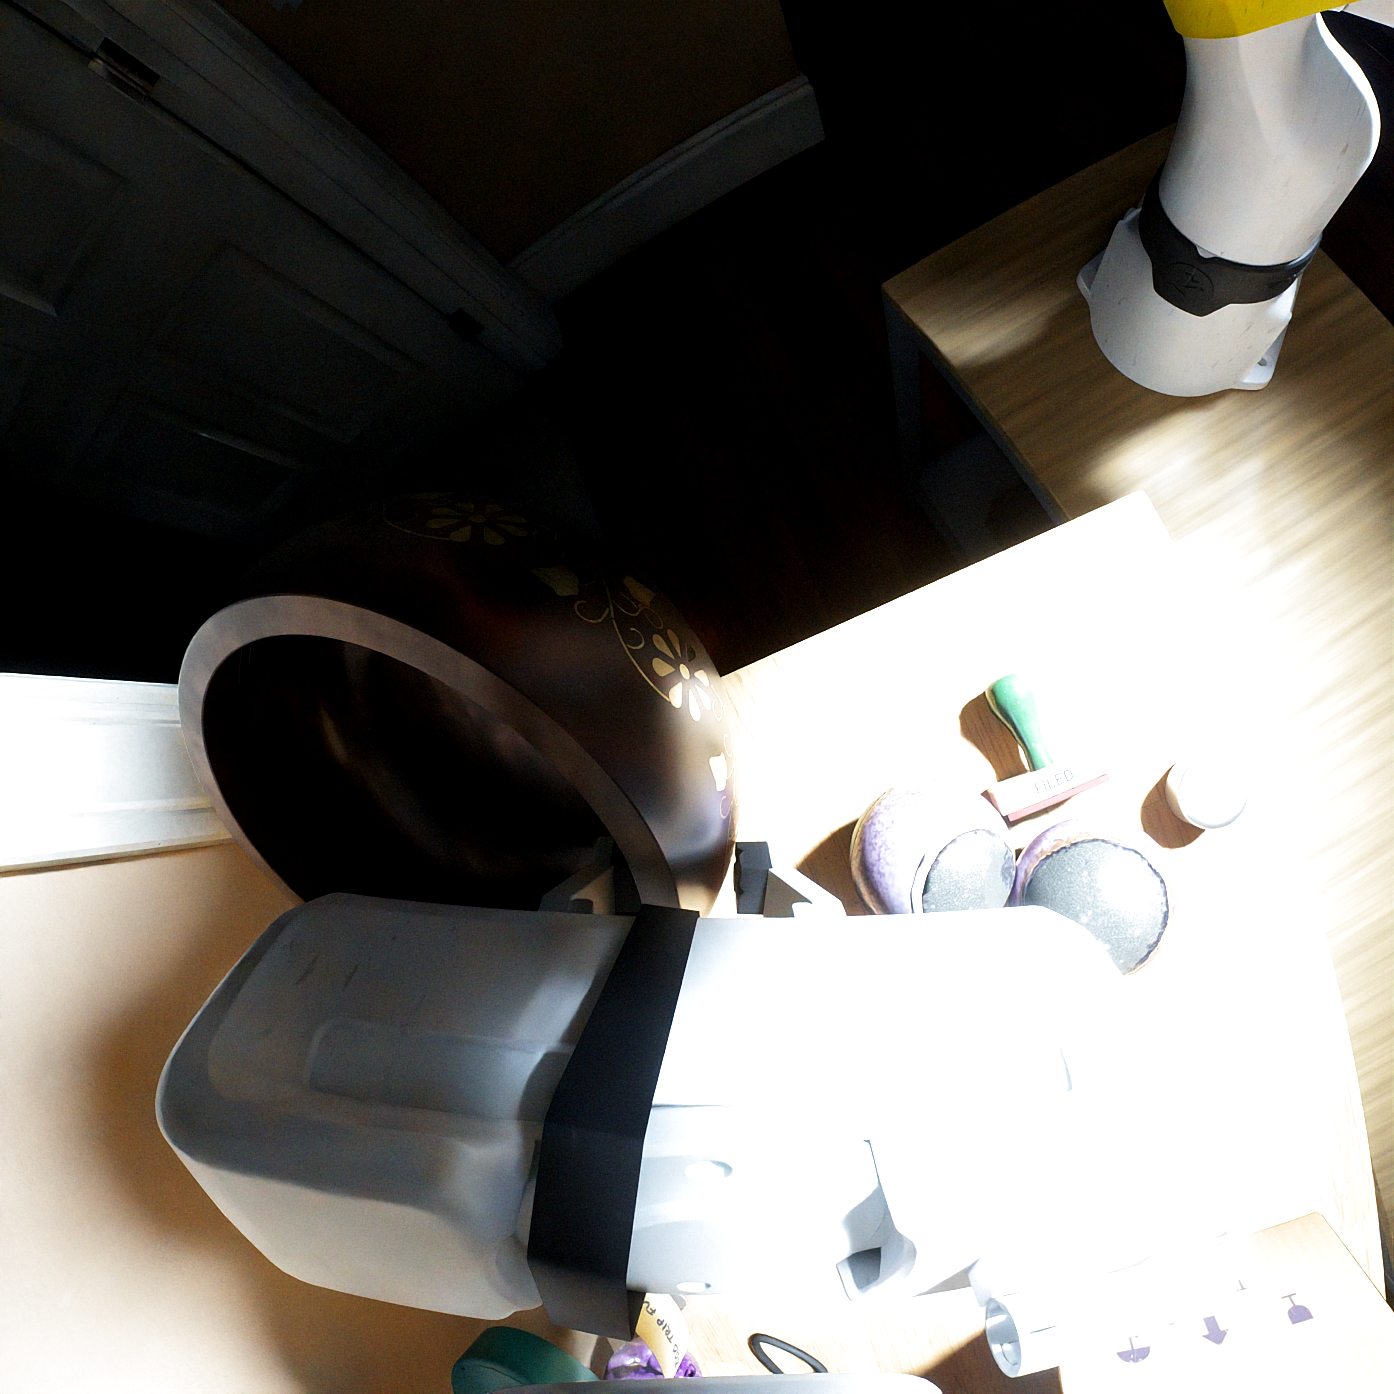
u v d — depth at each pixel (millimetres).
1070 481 406
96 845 225
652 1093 72
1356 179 170
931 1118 79
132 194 590
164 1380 141
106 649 2634
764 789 335
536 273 1288
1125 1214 66
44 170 487
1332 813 313
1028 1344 52
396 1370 226
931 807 238
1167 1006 240
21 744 209
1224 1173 70
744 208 1202
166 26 435
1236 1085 219
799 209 1147
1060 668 276
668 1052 94
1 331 647
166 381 932
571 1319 66
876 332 1068
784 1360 295
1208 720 244
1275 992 217
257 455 1247
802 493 1112
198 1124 60
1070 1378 178
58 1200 151
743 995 106
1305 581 330
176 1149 58
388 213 863
